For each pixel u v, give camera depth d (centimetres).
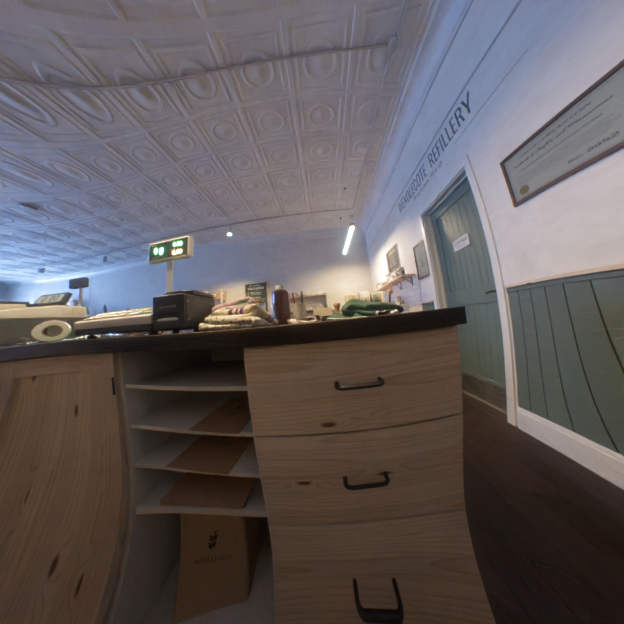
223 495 48.4
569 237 82.4
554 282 89.7
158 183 278.2
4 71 151.5
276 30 129.4
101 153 204.9
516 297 116.3
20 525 45.7
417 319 43.0
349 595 39.5
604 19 76.9
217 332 44.8
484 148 121.4
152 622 48.6
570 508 71.2
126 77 146.8
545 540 62.8
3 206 276.3
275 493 42.9
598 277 74.3
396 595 37.5
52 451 47.2
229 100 176.2
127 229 387.1
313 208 433.6
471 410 152.5
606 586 57.4
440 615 38.5
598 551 62.6
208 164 265.8
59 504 45.6
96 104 162.0
